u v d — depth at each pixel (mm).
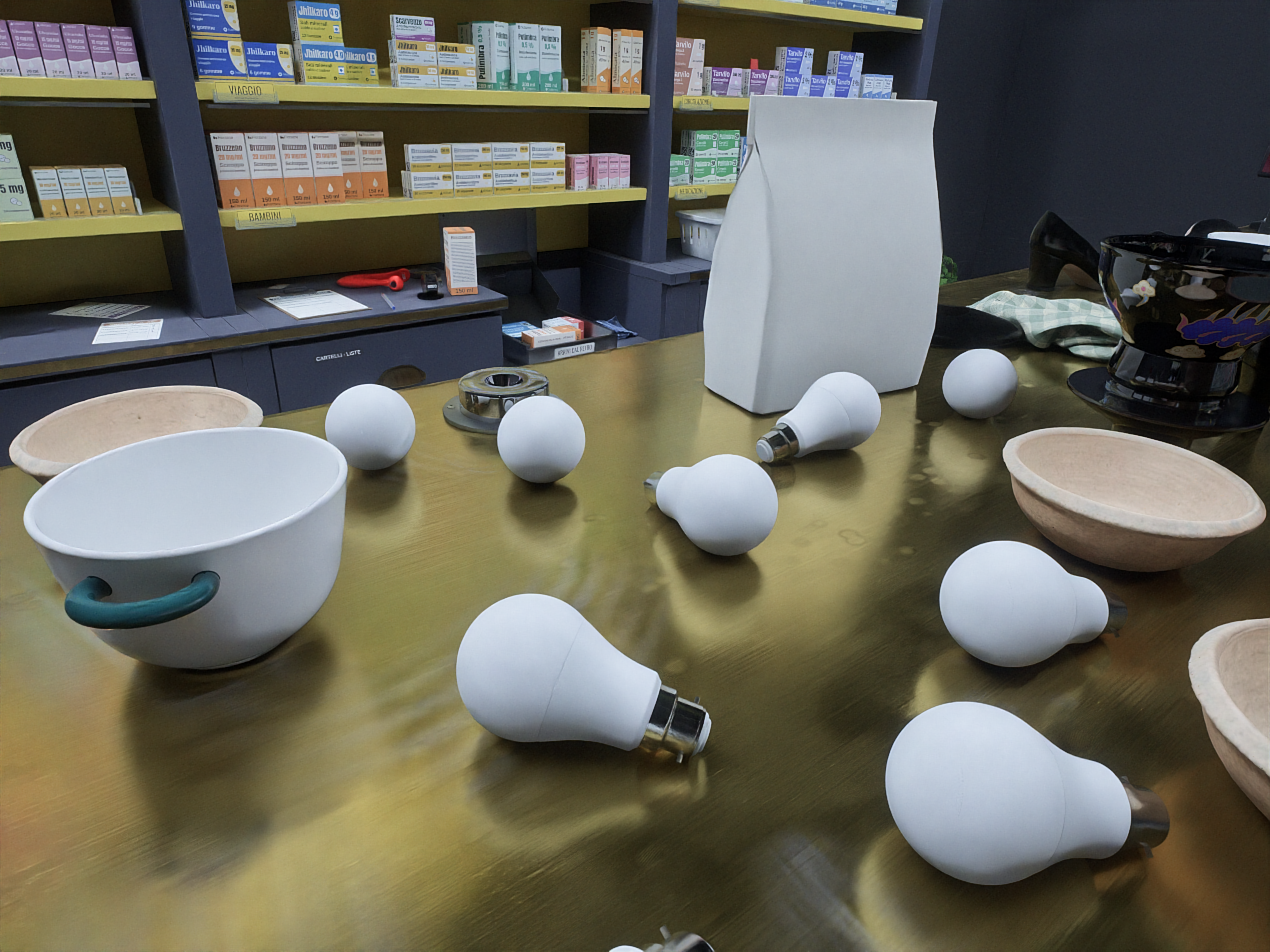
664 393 735
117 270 1741
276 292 1823
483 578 450
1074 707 369
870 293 689
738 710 360
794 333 661
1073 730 355
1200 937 268
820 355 686
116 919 262
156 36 1404
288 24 1774
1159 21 3087
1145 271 581
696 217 2291
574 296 2483
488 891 276
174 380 1498
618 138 2231
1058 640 363
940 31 3152
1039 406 734
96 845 287
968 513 539
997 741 266
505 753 333
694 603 435
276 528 330
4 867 278
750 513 447
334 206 1706
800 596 444
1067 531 460
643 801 312
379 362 1734
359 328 1668
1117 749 345
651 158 2144
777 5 2240
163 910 266
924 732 279
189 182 1512
